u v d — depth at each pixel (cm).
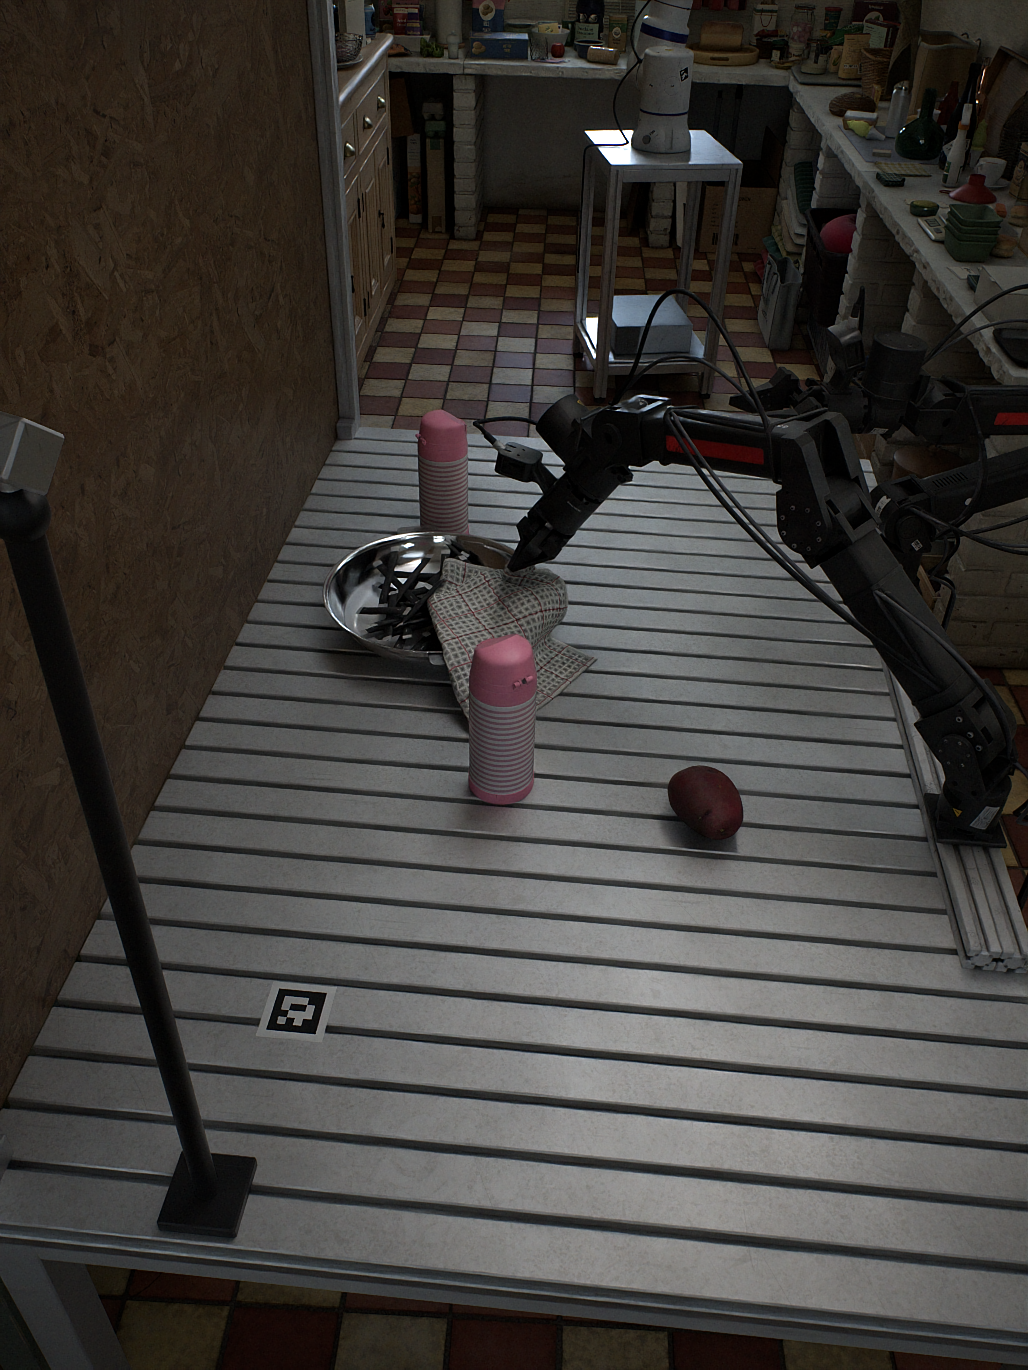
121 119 101.3
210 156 123.7
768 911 112.1
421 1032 100.1
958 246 293.6
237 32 129.1
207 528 131.8
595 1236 86.2
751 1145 92.4
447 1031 100.2
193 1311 160.6
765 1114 94.6
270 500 156.1
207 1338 157.9
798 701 138.6
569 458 131.1
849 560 110.8
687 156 368.1
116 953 105.9
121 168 102.1
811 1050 99.6
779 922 111.0
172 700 124.9
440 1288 85.0
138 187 106.0
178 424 120.4
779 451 110.9
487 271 517.0
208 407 129.0
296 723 132.9
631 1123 93.7
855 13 529.0
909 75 386.7
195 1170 83.8
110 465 104.6
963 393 136.7
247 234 137.9
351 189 390.7
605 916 111.1
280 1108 93.9
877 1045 100.2
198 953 106.2
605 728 133.6
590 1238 86.1
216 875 113.9
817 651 146.9
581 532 169.2
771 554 101.4
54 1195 87.6
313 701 137.0
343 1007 101.9
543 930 109.4
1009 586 271.2
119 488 106.9
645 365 400.6
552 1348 158.0
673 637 148.5
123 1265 89.7
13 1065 94.8
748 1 537.0
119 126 101.1
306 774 125.9
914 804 125.0
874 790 126.3
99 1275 164.1
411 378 419.9
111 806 61.6
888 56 470.6
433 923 109.8
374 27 433.5
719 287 387.0
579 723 135.3
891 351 131.0
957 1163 91.7
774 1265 84.9
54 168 90.1
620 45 528.7
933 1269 84.9
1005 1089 97.3
